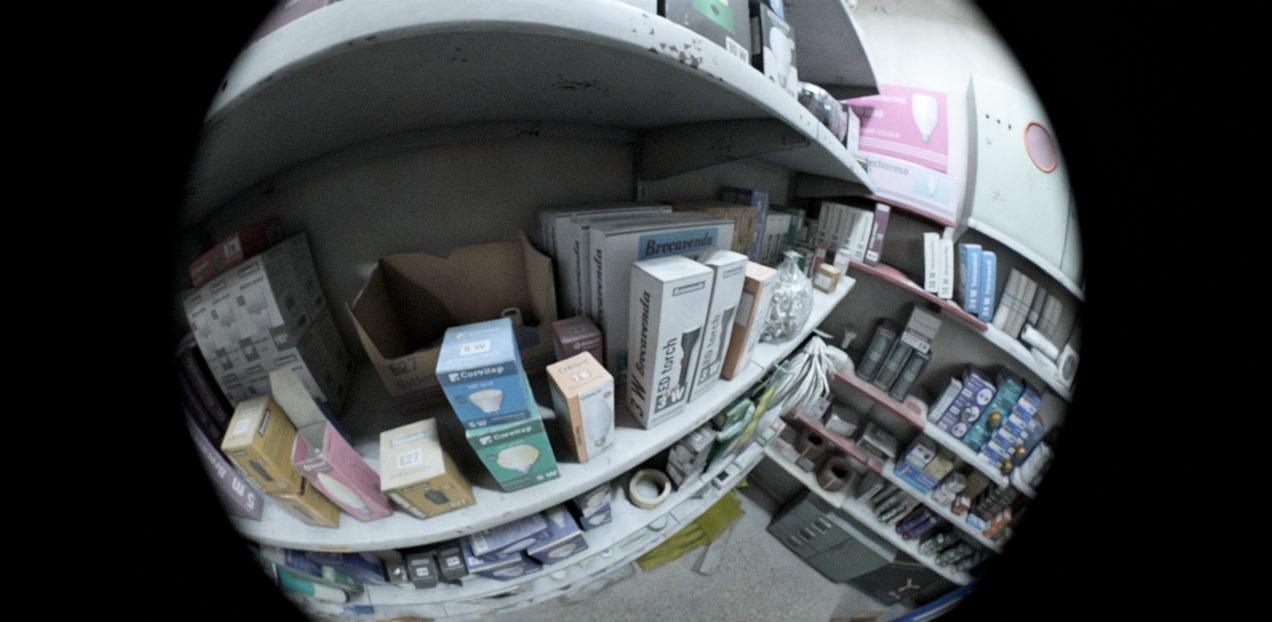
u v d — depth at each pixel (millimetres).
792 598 764
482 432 163
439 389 288
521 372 192
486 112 277
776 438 1290
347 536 86
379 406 265
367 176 265
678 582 1095
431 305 387
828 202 843
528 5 64
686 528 1286
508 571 289
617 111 339
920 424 547
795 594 787
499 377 156
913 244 725
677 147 427
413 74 113
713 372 339
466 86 172
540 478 217
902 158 537
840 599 573
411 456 157
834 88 623
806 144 256
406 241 347
